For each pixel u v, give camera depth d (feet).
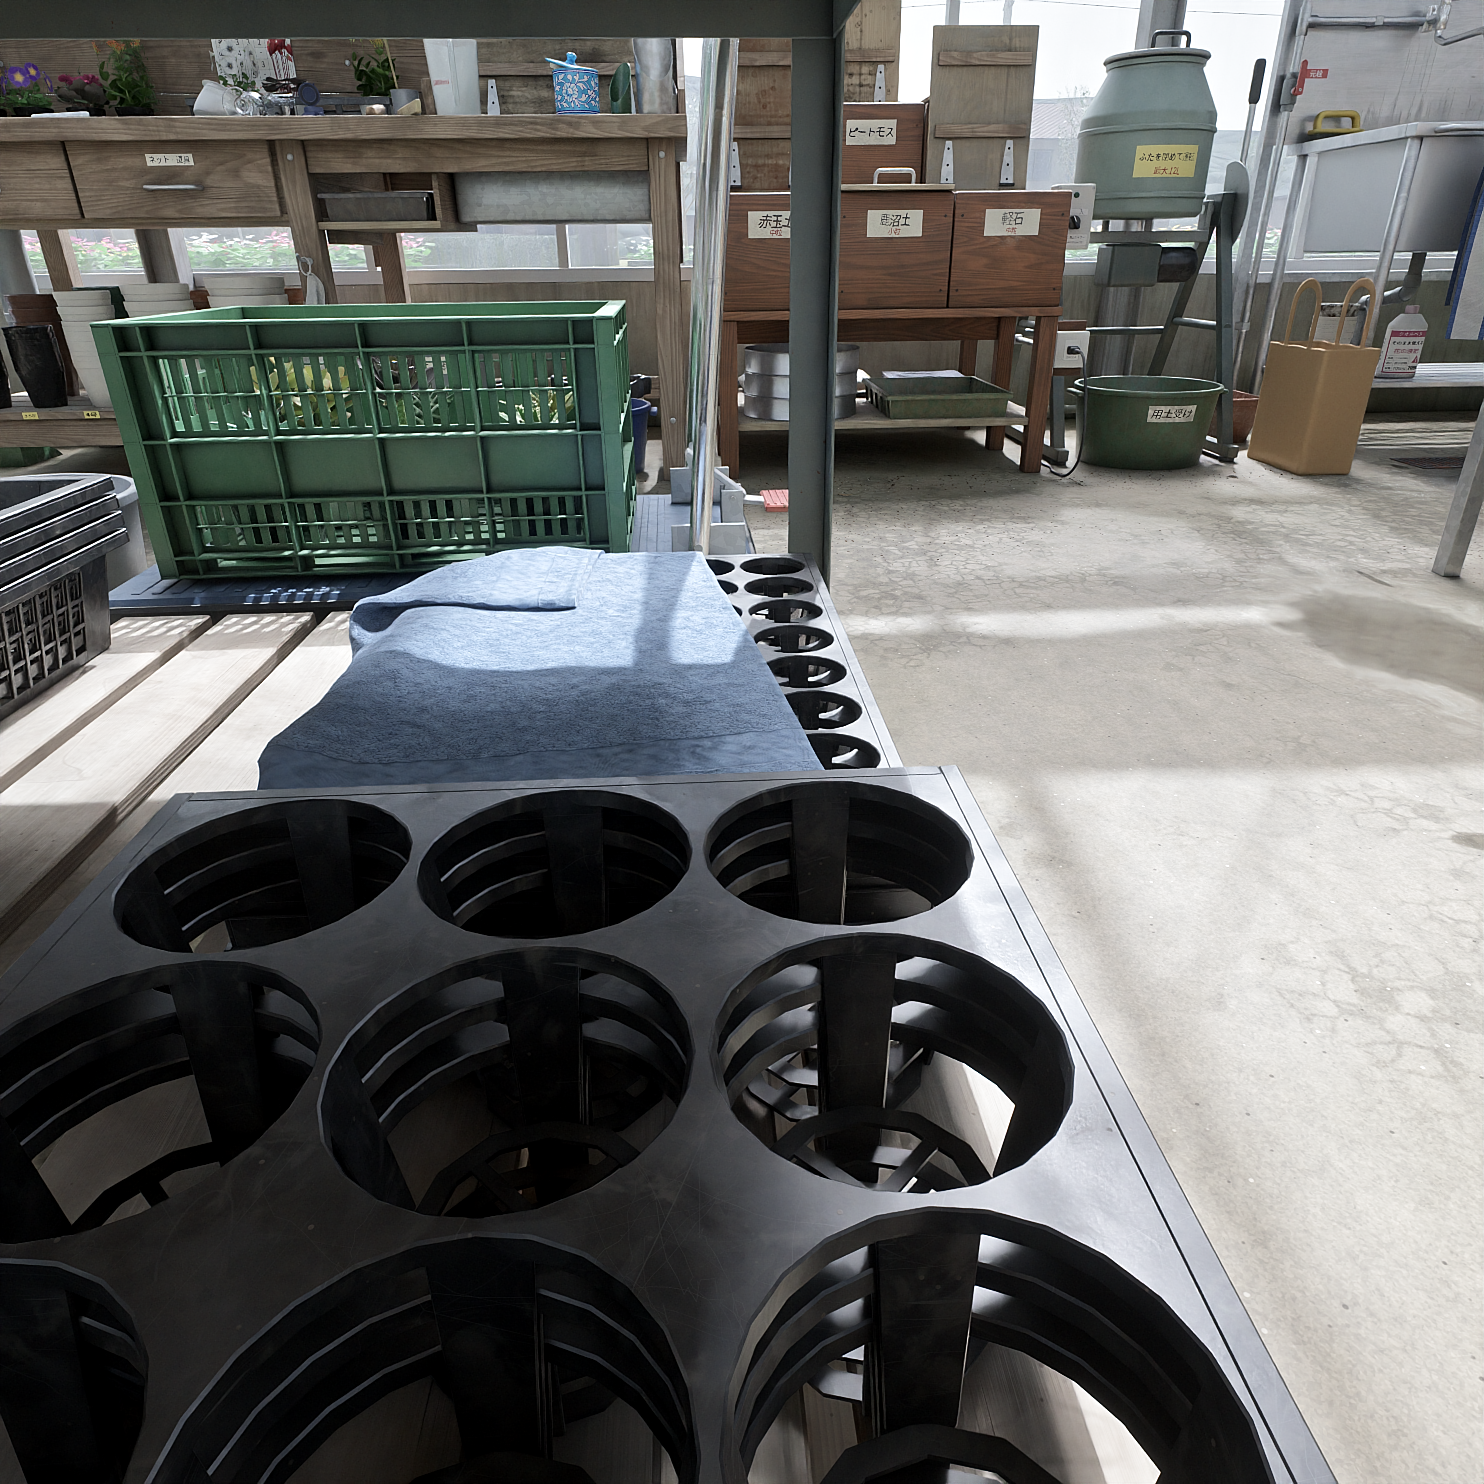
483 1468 0.850
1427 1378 1.687
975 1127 1.351
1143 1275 0.756
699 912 1.179
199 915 1.406
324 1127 0.903
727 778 1.478
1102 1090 0.922
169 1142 1.342
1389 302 9.925
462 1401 0.843
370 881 1.486
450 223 7.847
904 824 1.482
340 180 8.137
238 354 3.379
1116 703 4.210
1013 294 7.946
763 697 2.126
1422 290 10.925
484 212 7.975
